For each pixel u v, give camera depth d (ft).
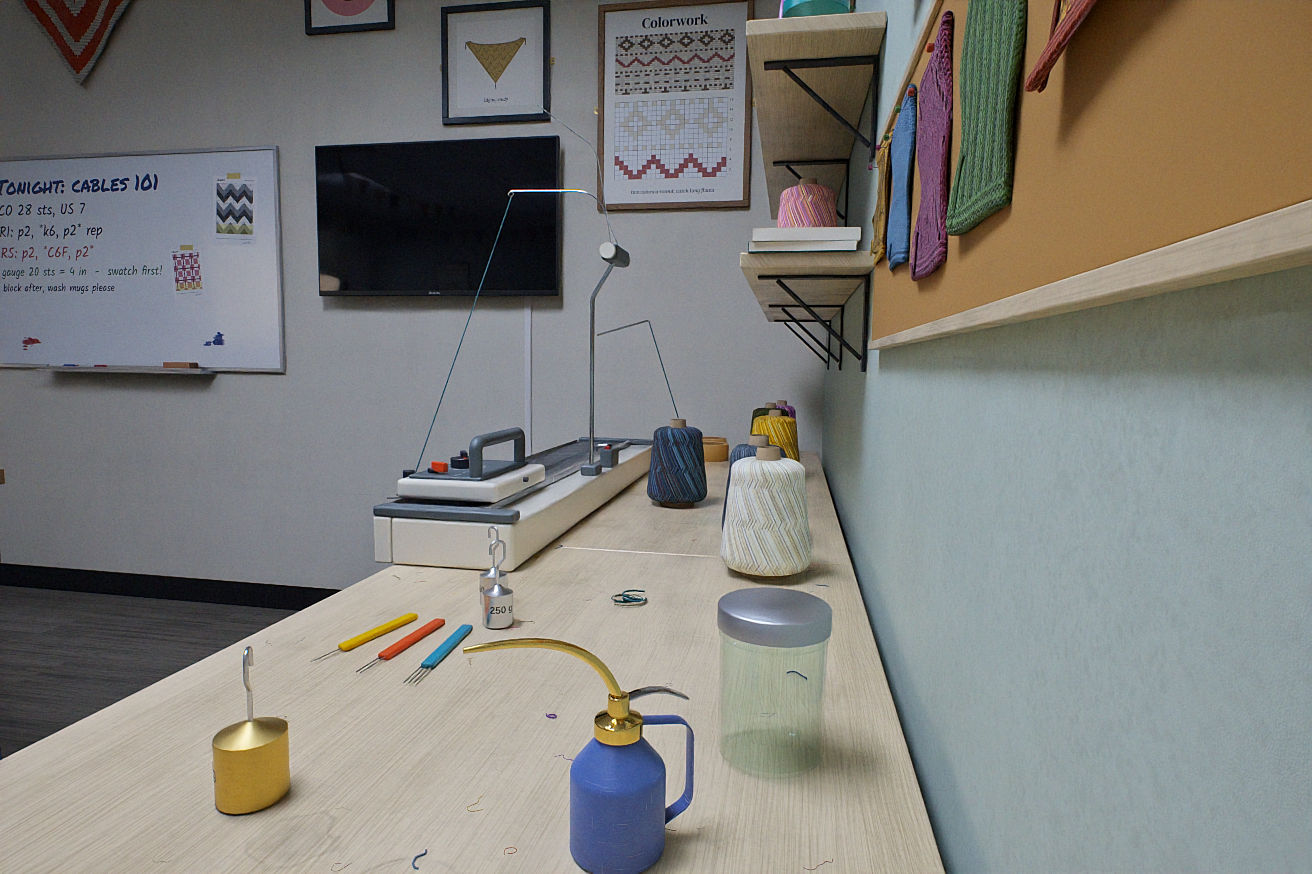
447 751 1.695
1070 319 0.991
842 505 4.968
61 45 9.666
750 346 8.457
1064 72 0.933
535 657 2.244
